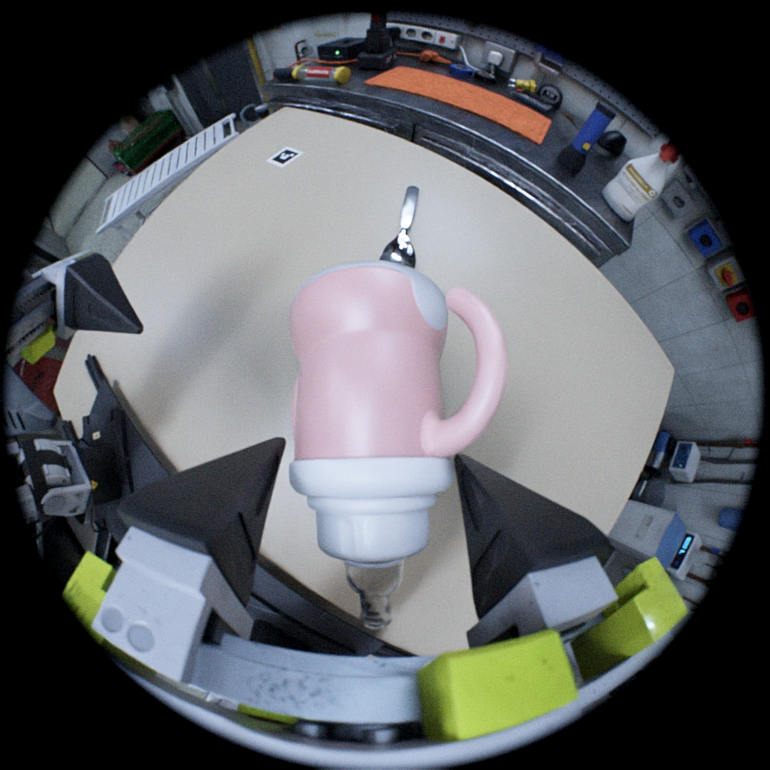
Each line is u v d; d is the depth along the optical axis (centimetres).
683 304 56.8
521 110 33.5
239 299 31.3
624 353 31.5
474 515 7.9
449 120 32.4
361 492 7.4
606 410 30.6
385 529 7.8
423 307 9.5
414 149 34.4
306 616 25.0
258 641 20.0
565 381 30.9
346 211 32.7
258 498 7.1
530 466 29.8
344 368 8.6
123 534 25.1
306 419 8.8
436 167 33.9
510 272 32.2
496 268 32.2
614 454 30.0
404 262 31.6
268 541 28.5
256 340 30.8
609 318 32.0
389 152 34.2
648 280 65.0
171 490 5.0
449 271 31.9
